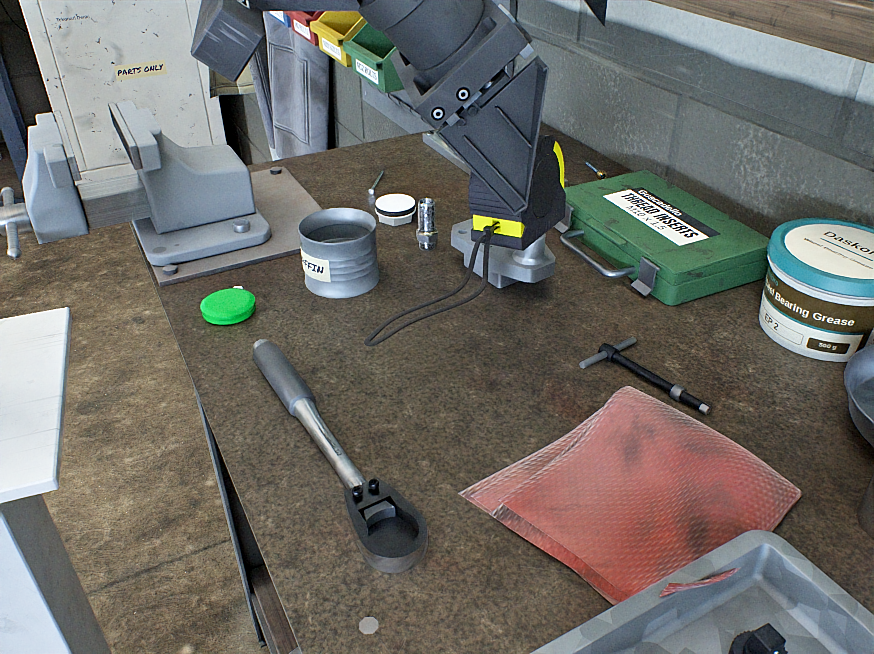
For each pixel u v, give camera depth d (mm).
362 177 960
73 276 2479
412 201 853
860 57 529
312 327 685
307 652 422
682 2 658
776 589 445
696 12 647
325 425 557
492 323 687
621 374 624
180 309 711
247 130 2925
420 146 1045
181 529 1606
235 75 389
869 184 688
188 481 1721
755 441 558
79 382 2021
